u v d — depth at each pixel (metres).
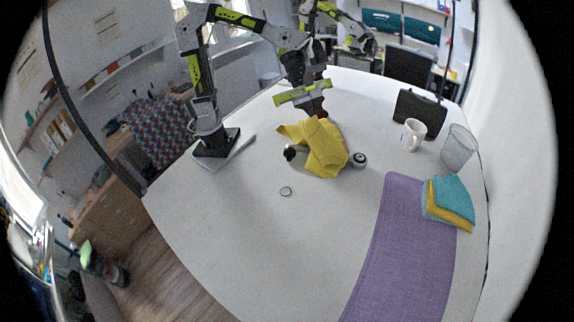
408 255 0.274
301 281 0.294
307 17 0.589
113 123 0.894
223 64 1.663
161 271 0.992
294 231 0.373
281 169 0.502
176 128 1.142
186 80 1.454
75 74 0.546
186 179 0.528
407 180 0.402
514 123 0.143
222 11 0.287
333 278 0.287
